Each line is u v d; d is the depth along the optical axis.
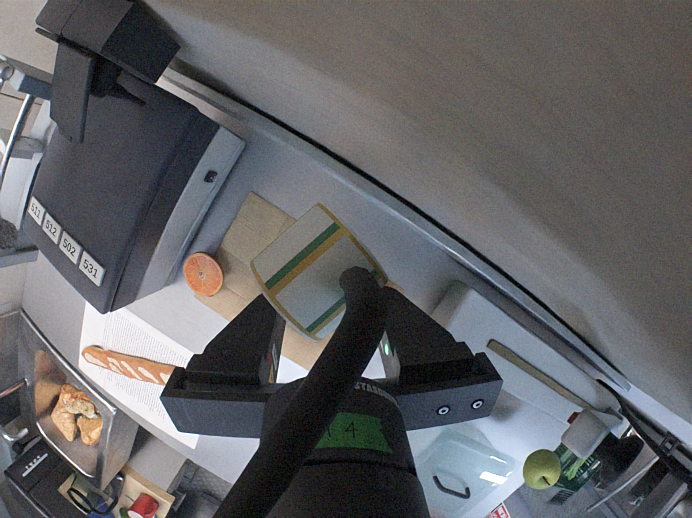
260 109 0.343
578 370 0.376
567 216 0.113
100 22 0.116
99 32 0.118
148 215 0.262
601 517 1.705
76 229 0.244
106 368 0.418
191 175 0.304
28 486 0.334
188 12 0.125
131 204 0.243
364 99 0.142
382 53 0.091
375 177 0.346
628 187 0.065
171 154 0.242
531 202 0.129
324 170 0.378
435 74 0.085
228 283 0.417
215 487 1.503
